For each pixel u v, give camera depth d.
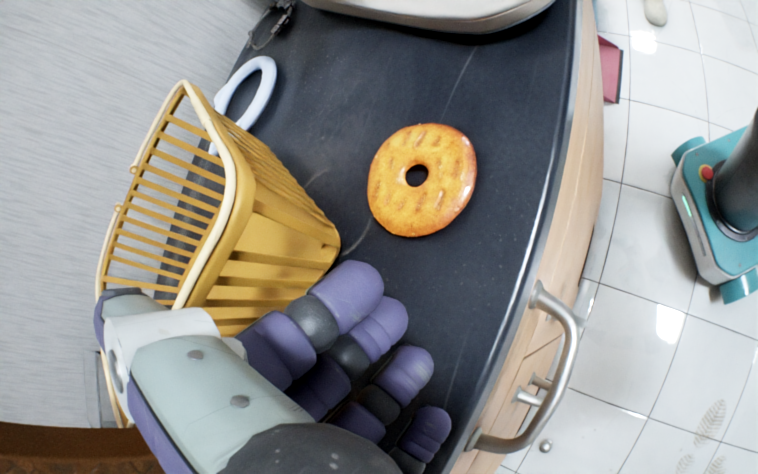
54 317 0.246
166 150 0.311
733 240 0.435
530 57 0.135
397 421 0.141
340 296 0.079
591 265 0.831
